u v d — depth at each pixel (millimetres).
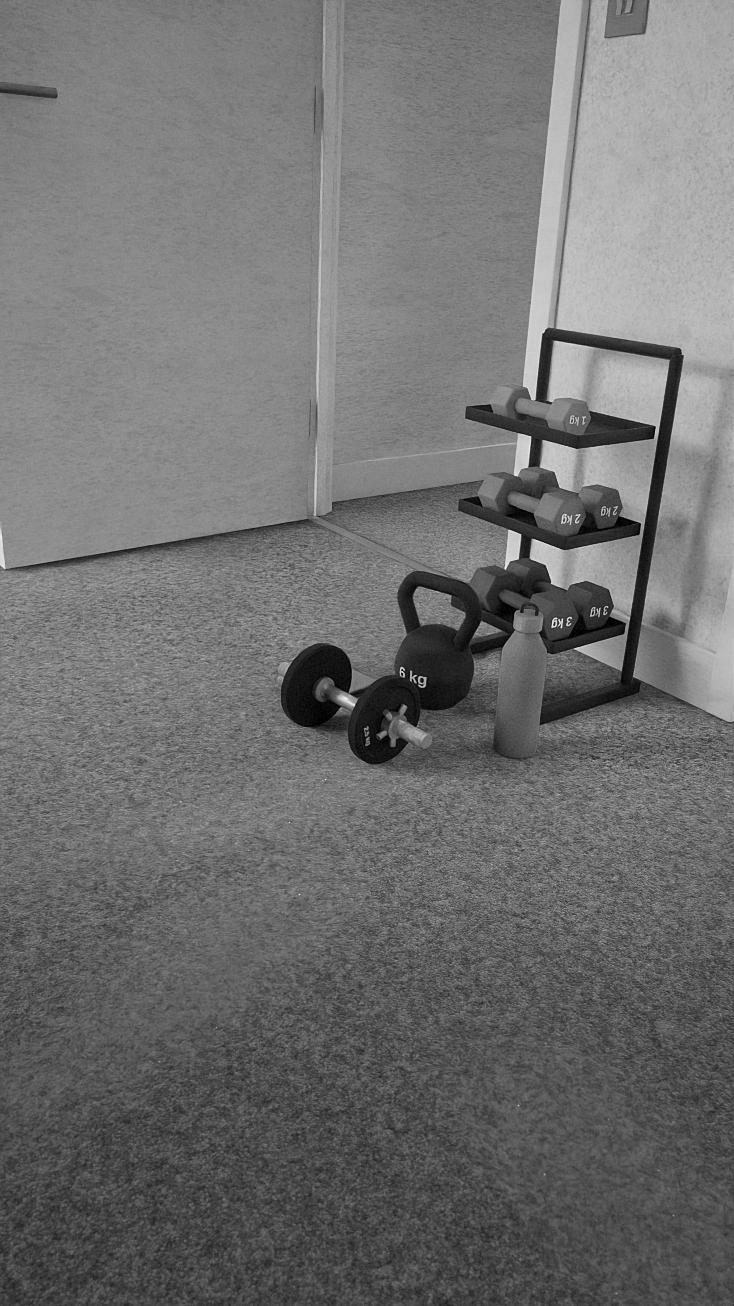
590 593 1845
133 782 1566
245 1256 871
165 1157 957
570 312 1969
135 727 1729
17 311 2214
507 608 1949
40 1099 1013
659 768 1677
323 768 1630
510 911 1315
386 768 1638
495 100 2964
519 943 1258
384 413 3118
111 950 1216
